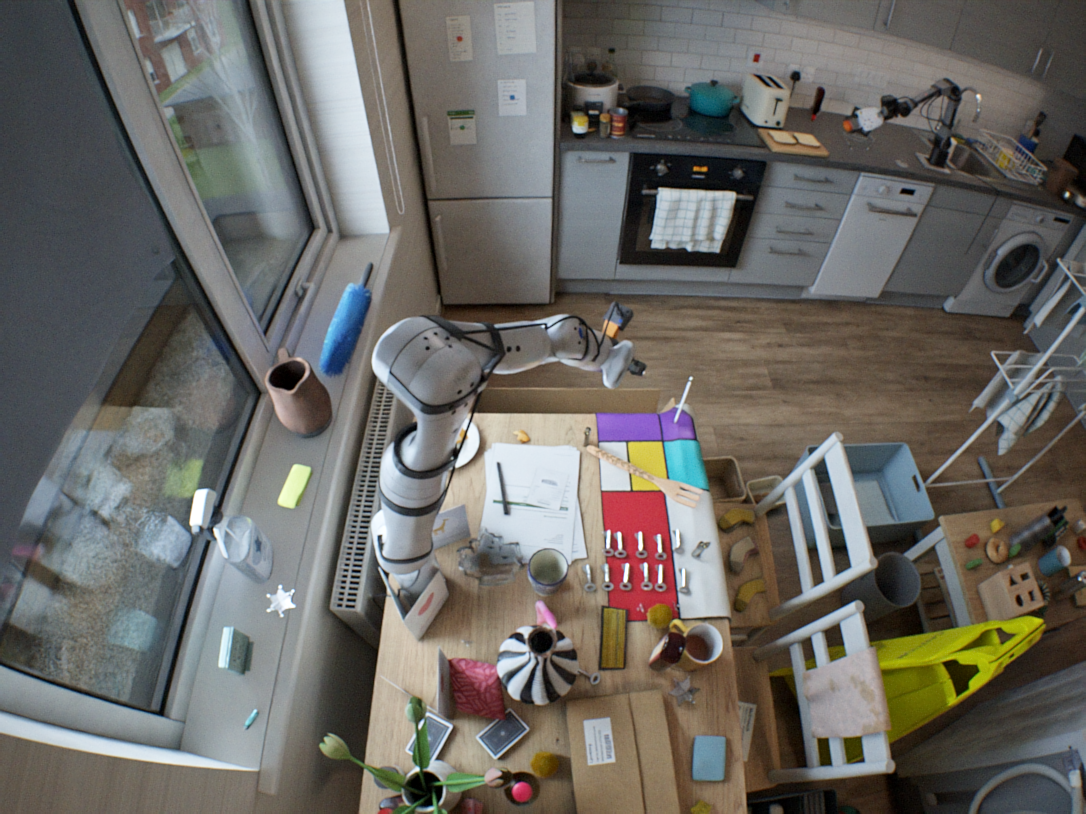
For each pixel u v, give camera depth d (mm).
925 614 1444
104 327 707
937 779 1004
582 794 796
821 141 2053
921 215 2096
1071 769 583
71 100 576
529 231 2350
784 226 2272
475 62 1764
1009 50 1535
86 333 672
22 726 395
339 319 1374
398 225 1863
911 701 904
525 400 1811
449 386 540
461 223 2337
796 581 1737
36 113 519
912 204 2047
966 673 909
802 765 1326
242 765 772
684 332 2568
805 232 2240
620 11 2074
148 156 761
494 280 2587
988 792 805
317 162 1506
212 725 816
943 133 1814
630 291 2756
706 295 2731
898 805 1161
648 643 1003
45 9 483
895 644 1124
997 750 809
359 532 1231
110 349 720
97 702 608
